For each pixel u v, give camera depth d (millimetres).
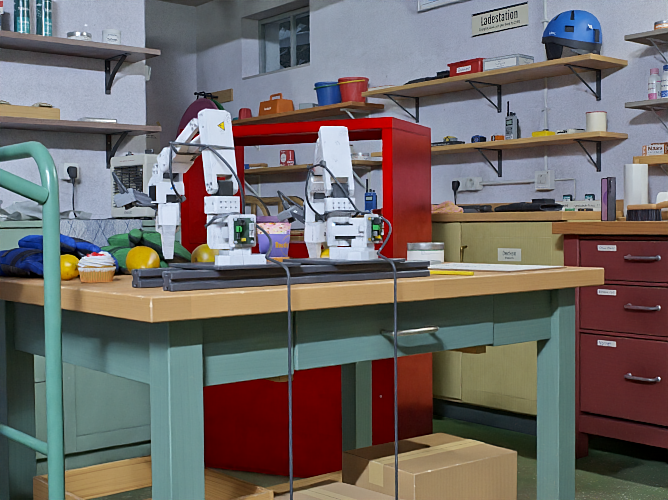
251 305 1425
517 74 4031
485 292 1769
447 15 4582
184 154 1628
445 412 4129
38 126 3425
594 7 3934
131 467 1989
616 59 3764
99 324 1595
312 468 3133
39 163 1384
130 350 1511
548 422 2010
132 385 3388
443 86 4371
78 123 3449
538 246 3624
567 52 4046
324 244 1941
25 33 3313
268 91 5744
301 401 3142
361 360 1646
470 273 1764
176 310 1342
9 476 1899
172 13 6251
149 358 1463
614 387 3252
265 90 5767
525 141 3986
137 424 3404
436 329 1710
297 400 3148
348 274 1619
